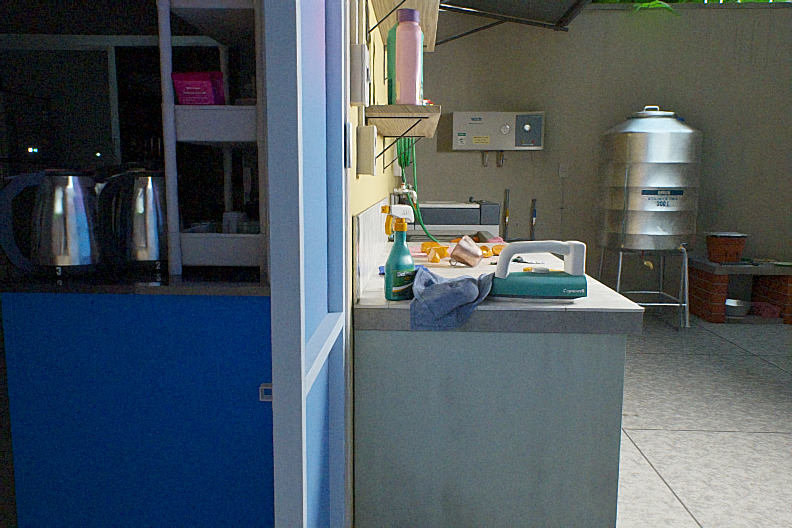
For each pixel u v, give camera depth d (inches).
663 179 179.61
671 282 211.97
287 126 31.74
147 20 205.75
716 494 88.79
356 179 60.20
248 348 53.85
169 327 53.82
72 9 206.03
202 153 346.22
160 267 60.73
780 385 135.87
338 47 48.90
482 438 59.35
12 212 182.35
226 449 55.15
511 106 205.82
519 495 60.00
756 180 206.63
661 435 108.75
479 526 60.54
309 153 42.05
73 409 55.07
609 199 188.41
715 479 93.18
